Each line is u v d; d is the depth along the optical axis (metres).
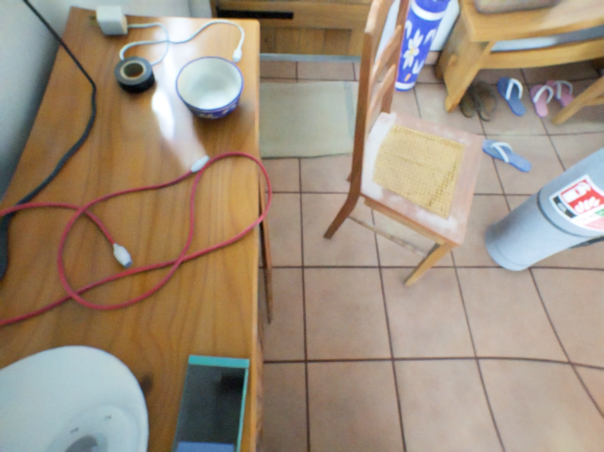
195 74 0.570
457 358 1.303
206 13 1.676
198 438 0.368
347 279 1.404
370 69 0.706
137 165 0.519
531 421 1.237
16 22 0.572
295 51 1.900
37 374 0.377
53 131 0.534
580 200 1.094
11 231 0.463
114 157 0.522
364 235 1.495
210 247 0.465
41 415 0.355
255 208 0.503
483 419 1.222
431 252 1.135
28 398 0.364
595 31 1.961
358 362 1.271
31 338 0.410
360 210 1.547
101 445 0.331
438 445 1.177
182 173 0.518
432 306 1.380
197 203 0.498
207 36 0.651
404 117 1.212
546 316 1.397
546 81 1.980
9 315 0.420
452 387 1.257
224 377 0.395
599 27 1.947
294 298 1.355
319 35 1.825
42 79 0.599
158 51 0.625
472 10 1.483
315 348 1.281
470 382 1.269
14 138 0.536
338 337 1.304
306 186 1.583
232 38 0.653
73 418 0.355
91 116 0.545
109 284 0.440
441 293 1.406
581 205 1.097
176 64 0.614
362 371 1.258
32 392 0.367
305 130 1.715
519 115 1.858
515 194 1.644
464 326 1.355
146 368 0.402
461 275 1.446
